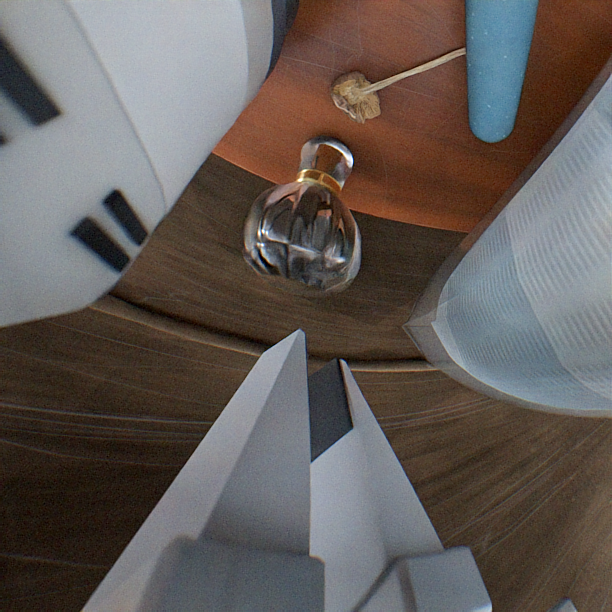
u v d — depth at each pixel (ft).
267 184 0.631
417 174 0.427
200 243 0.300
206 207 0.390
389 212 0.462
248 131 0.309
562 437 0.213
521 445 0.194
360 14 0.288
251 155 0.328
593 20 0.370
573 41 0.378
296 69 0.294
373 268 0.610
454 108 0.381
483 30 0.234
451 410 0.266
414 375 0.330
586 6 0.357
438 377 0.346
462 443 0.189
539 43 0.366
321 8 0.271
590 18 0.367
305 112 0.324
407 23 0.308
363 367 0.292
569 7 0.351
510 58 0.245
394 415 0.214
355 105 0.327
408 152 0.400
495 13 0.223
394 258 0.692
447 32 0.326
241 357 0.167
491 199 0.510
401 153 0.397
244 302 0.271
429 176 0.436
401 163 0.407
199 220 0.344
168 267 0.194
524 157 0.470
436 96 0.365
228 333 0.188
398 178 0.422
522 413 0.289
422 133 0.388
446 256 0.819
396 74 0.335
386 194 0.435
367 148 0.378
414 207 0.469
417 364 0.355
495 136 0.293
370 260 0.633
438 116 0.381
